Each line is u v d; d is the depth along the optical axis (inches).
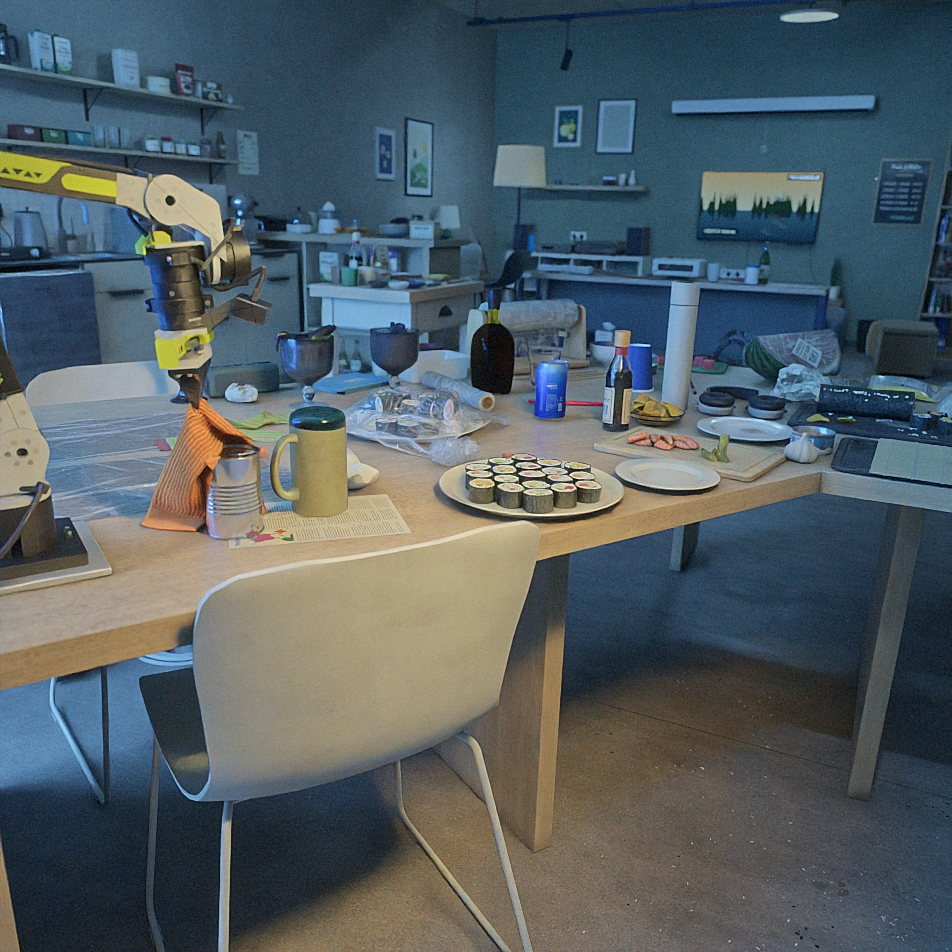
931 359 259.36
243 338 206.75
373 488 52.00
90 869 61.47
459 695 44.35
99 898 58.94
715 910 59.34
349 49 264.15
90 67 183.29
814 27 303.12
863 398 72.33
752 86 316.59
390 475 54.62
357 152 276.30
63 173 35.59
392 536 44.46
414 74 299.96
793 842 66.02
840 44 301.03
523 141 359.64
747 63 315.33
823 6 298.01
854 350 318.80
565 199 358.25
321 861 62.81
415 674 41.44
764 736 79.44
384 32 279.63
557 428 67.72
